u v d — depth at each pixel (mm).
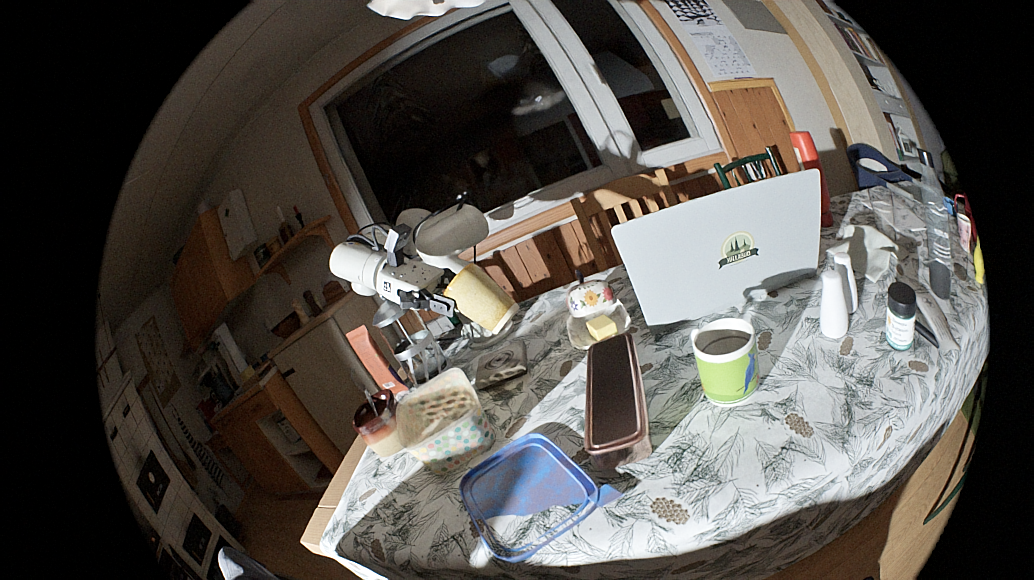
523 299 1763
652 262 504
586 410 475
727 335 439
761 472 304
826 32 487
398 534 441
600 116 1342
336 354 1518
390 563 404
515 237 1628
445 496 491
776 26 847
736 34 1005
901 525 374
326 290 1626
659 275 523
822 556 581
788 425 335
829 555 563
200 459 1860
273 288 1797
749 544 323
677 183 1472
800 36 765
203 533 1094
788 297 527
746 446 346
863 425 254
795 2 463
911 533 292
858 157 835
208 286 1450
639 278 526
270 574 302
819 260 563
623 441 398
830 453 263
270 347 2002
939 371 184
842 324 371
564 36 1148
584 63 1215
